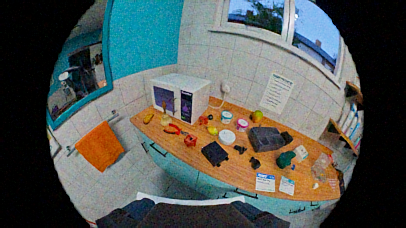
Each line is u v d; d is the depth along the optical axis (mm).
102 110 386
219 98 874
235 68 676
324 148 477
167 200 298
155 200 283
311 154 480
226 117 654
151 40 506
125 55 399
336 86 252
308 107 502
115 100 462
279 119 692
